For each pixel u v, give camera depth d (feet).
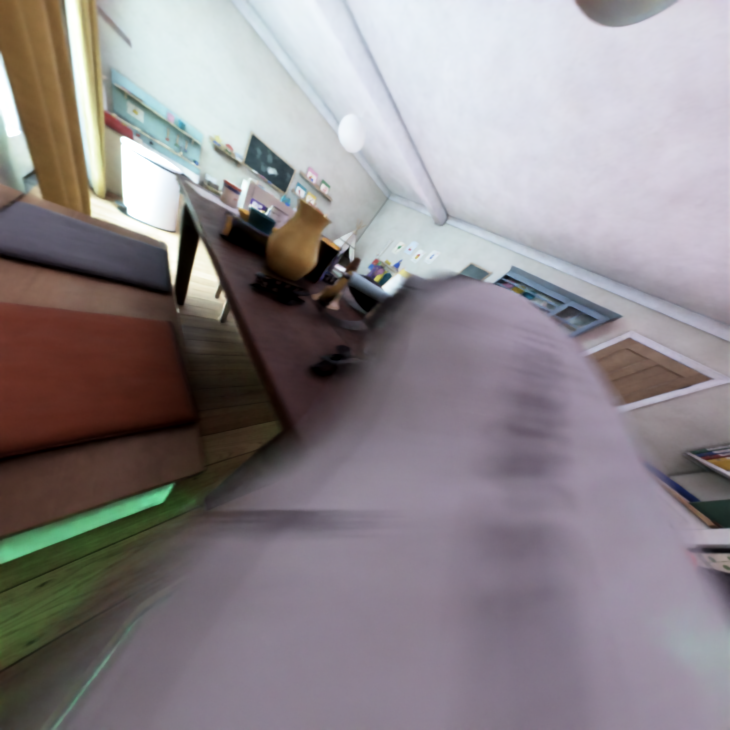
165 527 1.635
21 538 0.842
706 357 6.386
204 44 7.173
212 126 8.768
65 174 2.655
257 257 1.608
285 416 0.604
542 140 4.729
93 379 1.020
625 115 3.506
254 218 1.744
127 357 1.189
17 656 1.044
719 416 6.239
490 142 5.645
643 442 7.175
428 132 6.799
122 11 6.229
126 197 4.980
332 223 14.547
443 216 11.424
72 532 1.176
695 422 6.507
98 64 3.828
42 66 2.055
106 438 0.946
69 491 0.778
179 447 1.072
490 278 10.323
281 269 1.484
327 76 7.530
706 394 6.383
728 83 2.648
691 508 4.466
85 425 0.879
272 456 0.853
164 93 7.665
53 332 1.078
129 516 1.579
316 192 12.480
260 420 2.829
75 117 2.482
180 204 8.346
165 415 1.079
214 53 7.387
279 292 1.255
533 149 5.052
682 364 6.668
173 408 1.123
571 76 3.502
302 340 0.980
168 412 1.095
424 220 12.729
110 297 1.553
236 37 7.296
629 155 3.956
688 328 6.597
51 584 1.226
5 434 0.744
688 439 6.588
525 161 5.481
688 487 6.119
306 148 10.579
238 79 8.041
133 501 1.115
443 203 10.590
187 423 1.180
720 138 3.081
